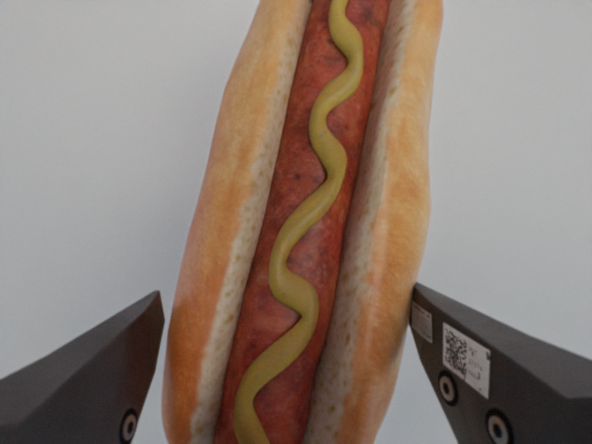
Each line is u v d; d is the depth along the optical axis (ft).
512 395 0.217
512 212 0.856
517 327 0.916
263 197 0.325
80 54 0.676
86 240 0.738
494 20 0.770
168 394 0.311
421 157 0.335
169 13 0.685
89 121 0.700
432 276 0.855
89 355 0.237
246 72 0.340
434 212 0.828
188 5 0.687
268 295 0.301
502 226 0.858
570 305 0.929
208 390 0.297
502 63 0.789
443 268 0.856
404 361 0.886
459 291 0.872
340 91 0.310
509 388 0.220
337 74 0.323
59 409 0.202
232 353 0.314
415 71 0.322
